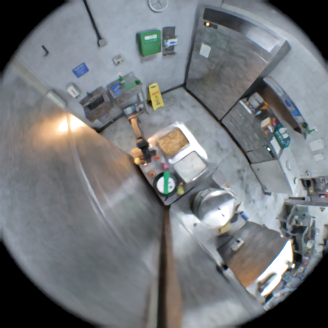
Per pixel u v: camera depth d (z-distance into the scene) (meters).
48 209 0.086
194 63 1.452
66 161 0.193
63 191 0.141
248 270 0.364
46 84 0.532
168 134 1.088
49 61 0.363
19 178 0.054
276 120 1.249
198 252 0.557
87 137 0.381
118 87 1.297
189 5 0.449
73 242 0.091
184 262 0.278
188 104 2.251
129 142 2.009
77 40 0.407
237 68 0.915
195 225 0.893
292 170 1.052
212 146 2.018
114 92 1.228
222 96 1.521
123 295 0.068
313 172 0.745
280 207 1.659
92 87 1.103
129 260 0.163
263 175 1.606
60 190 0.134
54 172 0.139
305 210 0.949
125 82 1.323
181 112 2.190
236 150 2.011
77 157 0.248
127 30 0.628
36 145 0.109
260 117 1.264
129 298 0.068
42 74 0.402
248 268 0.382
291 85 0.644
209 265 0.480
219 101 1.663
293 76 0.525
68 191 0.154
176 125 1.139
